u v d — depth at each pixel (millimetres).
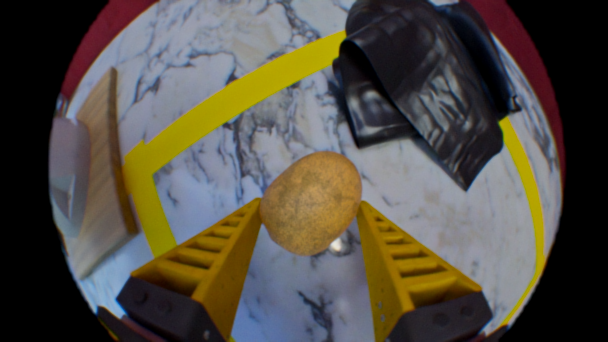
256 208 98
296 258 120
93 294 109
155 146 141
